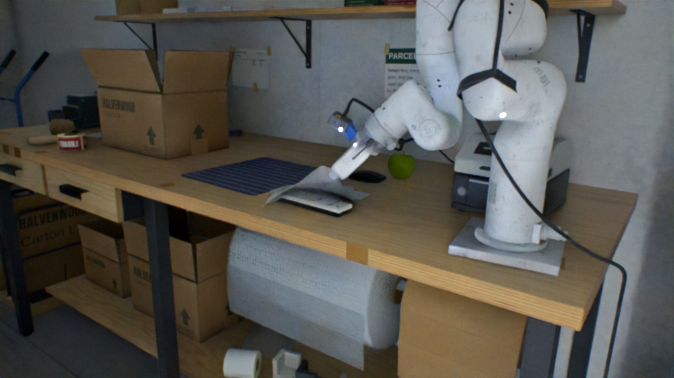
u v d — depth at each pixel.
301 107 1.876
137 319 1.944
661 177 1.244
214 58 1.581
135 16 1.961
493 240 0.862
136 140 1.594
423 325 1.219
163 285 1.422
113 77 1.574
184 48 2.195
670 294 1.287
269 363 1.691
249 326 1.913
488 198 0.880
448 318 1.177
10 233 2.028
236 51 2.008
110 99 1.633
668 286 1.286
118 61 1.507
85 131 1.997
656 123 1.226
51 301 2.382
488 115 0.771
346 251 0.918
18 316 2.133
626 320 1.363
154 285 1.429
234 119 2.104
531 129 0.807
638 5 1.196
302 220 1.021
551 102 0.793
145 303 1.957
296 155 1.637
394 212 1.084
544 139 0.806
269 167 1.457
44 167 1.665
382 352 1.767
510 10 0.764
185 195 1.175
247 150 1.699
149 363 1.999
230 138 1.914
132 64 1.473
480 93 0.764
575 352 1.379
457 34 0.801
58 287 2.185
